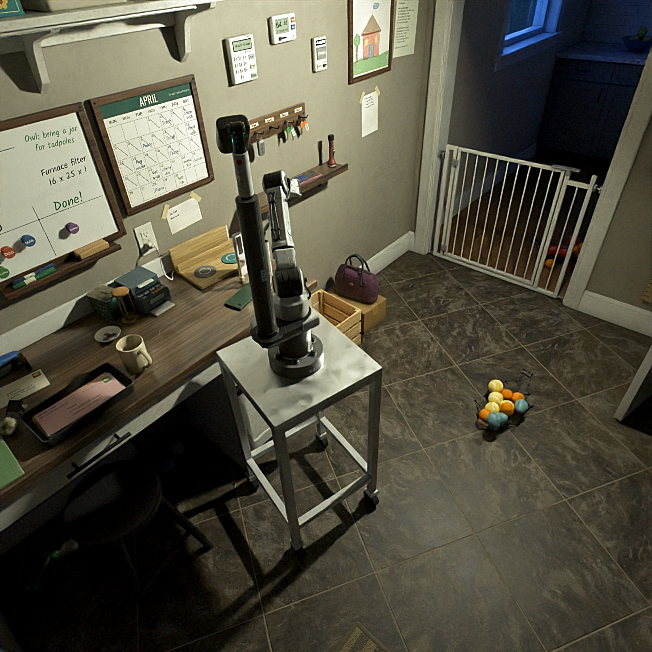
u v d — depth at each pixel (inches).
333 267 110.32
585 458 79.83
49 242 59.16
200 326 63.73
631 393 80.85
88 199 60.73
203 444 85.37
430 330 107.10
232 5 65.73
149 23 57.67
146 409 56.66
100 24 53.72
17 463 47.66
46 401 52.68
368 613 63.00
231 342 61.91
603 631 60.27
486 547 69.06
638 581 64.65
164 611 64.23
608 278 102.68
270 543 70.86
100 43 55.14
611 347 100.36
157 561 69.49
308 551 69.70
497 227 142.57
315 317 52.48
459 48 114.47
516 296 115.59
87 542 53.86
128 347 57.71
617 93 157.89
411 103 108.19
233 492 77.68
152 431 84.94
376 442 64.88
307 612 63.40
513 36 141.76
